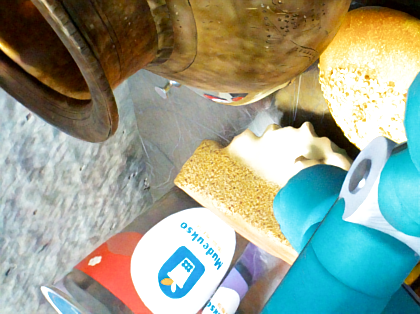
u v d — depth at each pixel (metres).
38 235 0.679
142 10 0.247
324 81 0.366
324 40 0.266
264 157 0.482
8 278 0.681
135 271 0.587
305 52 0.265
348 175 0.137
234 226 0.499
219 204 0.476
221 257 0.616
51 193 0.657
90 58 0.229
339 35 0.353
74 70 0.291
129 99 0.670
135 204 0.798
